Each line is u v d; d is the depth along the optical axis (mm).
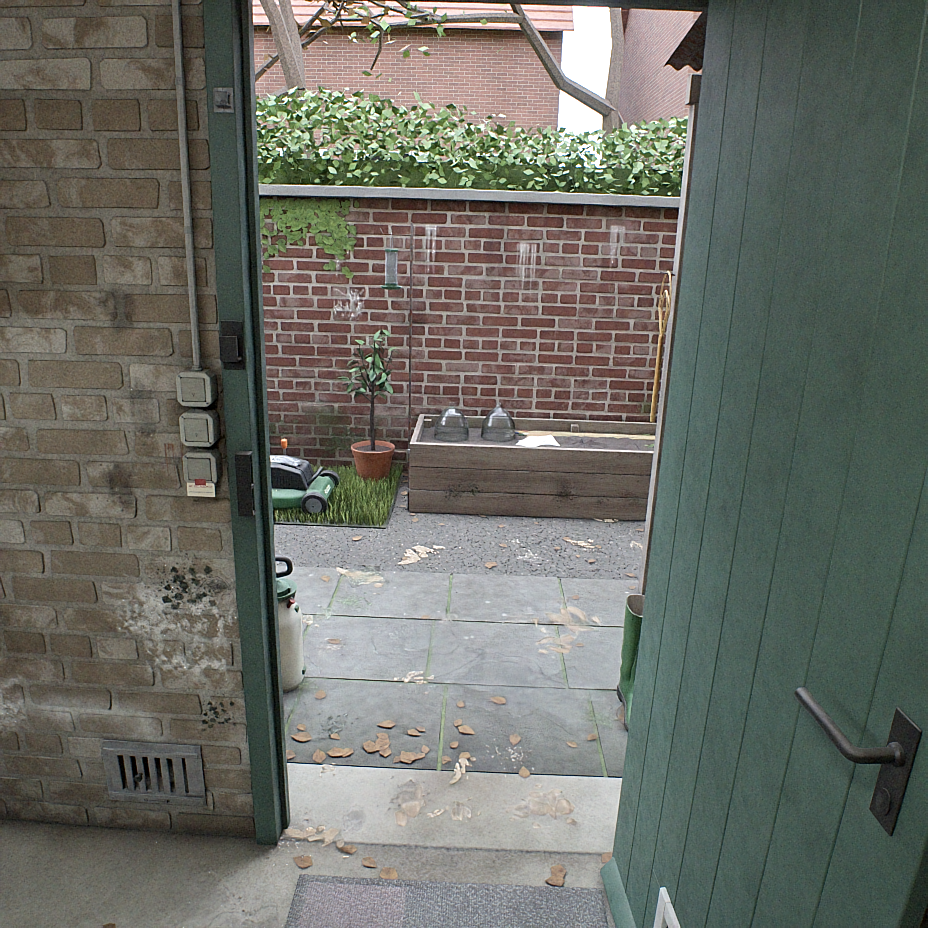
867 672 817
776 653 1029
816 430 934
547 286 4507
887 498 788
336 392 4743
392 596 3254
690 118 2748
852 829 834
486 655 2825
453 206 4383
